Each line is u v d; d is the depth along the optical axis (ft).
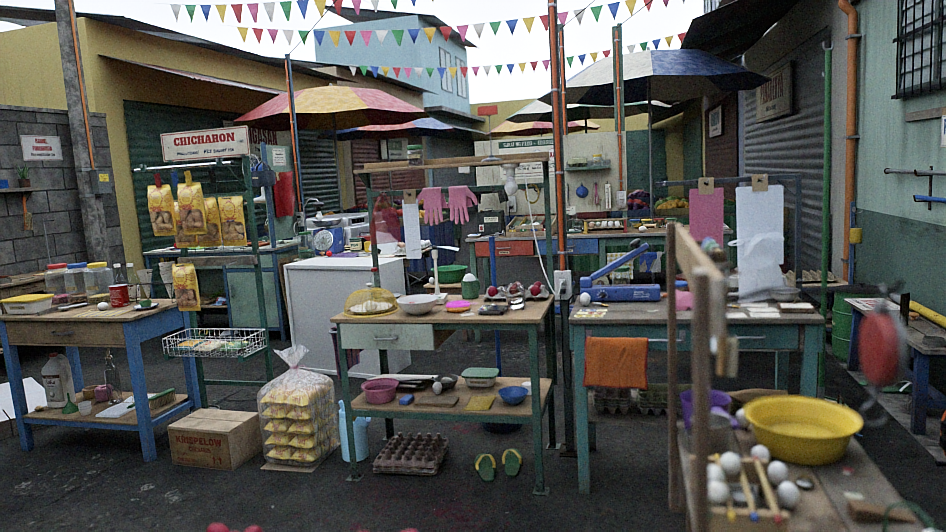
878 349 3.051
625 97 23.748
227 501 8.589
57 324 10.003
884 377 3.015
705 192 8.448
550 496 8.233
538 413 8.165
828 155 8.742
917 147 11.369
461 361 14.396
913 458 8.540
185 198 9.298
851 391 11.099
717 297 2.999
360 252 16.540
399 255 16.123
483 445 9.906
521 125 37.126
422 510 8.081
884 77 12.771
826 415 5.450
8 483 9.450
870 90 13.558
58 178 18.515
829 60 8.548
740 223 8.377
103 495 8.933
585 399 7.994
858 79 14.261
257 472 9.419
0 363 16.566
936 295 10.776
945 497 7.522
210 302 17.952
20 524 8.223
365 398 9.170
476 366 13.959
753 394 8.086
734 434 5.702
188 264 9.968
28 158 17.560
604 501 8.022
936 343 8.881
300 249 16.602
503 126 38.068
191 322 10.499
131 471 9.670
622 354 7.567
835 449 4.918
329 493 8.662
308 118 26.596
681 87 22.785
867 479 4.719
